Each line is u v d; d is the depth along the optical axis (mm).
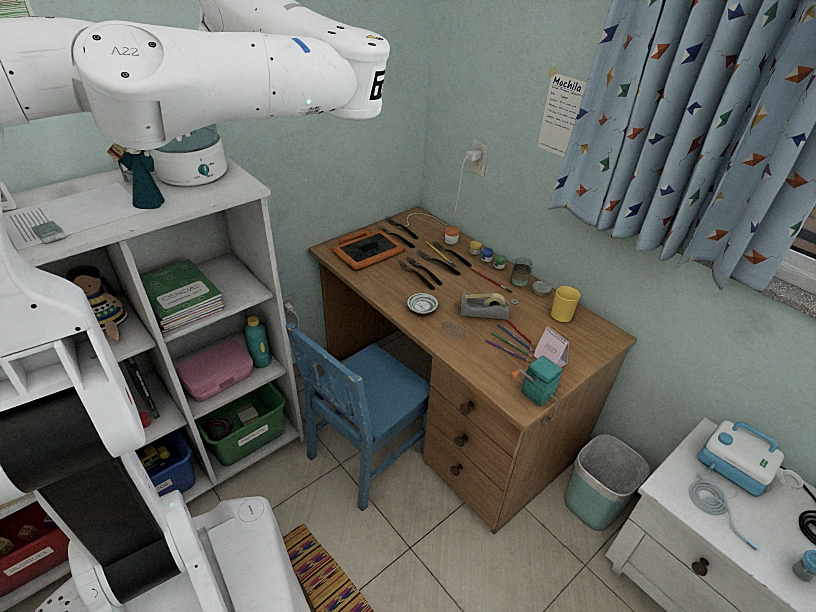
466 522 1729
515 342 1514
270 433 1826
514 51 1514
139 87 521
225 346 1665
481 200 1867
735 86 987
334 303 2056
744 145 1065
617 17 1133
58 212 1124
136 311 1387
